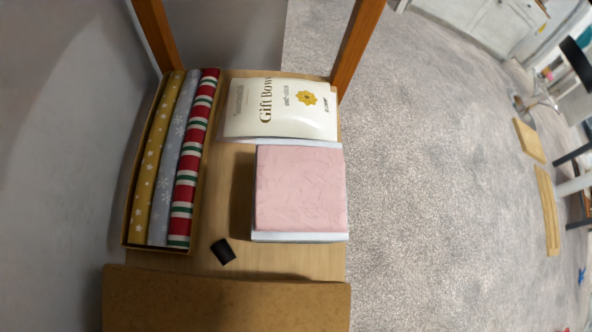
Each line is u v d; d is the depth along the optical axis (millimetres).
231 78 504
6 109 111
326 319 288
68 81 213
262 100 421
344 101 710
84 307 301
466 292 603
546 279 645
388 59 791
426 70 808
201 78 454
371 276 595
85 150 302
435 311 584
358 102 714
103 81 302
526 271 641
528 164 780
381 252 611
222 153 459
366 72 755
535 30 478
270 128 431
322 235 348
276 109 418
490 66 960
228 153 460
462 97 800
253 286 291
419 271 607
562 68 890
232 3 374
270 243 429
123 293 273
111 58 300
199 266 410
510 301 606
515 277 630
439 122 737
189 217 388
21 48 93
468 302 596
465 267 621
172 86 438
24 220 177
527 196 727
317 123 434
